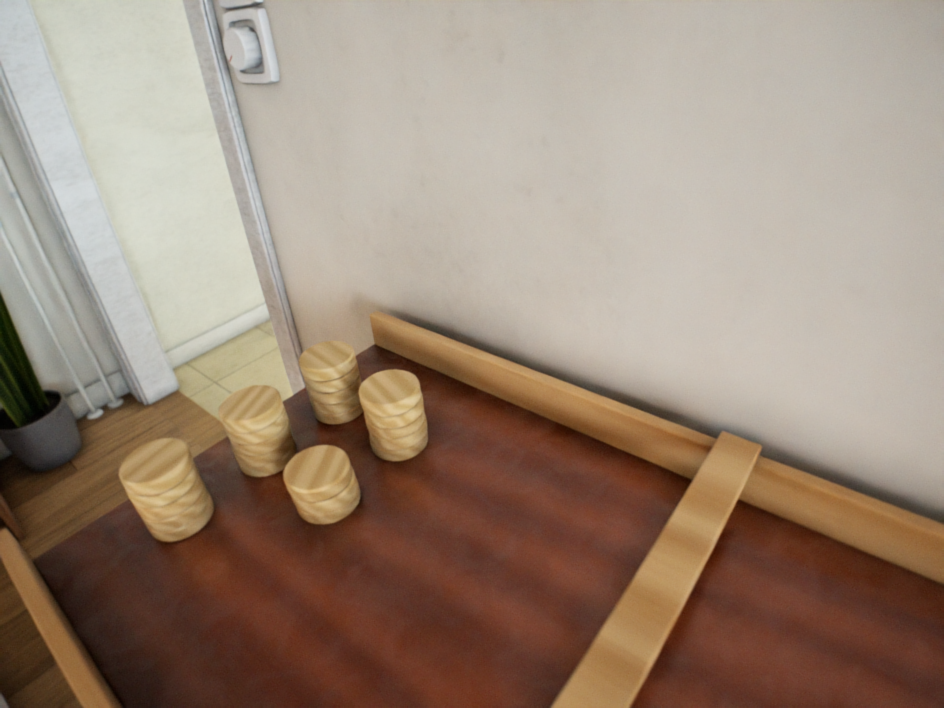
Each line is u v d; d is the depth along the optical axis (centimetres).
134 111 163.2
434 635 35.0
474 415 53.3
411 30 46.8
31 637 110.6
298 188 68.2
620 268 44.8
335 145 60.0
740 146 35.0
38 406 152.9
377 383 47.8
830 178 32.5
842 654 31.7
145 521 41.6
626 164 40.4
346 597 37.7
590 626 34.8
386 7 47.3
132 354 170.1
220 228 196.8
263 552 41.3
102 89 154.6
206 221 191.9
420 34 46.4
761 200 35.7
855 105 30.0
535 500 44.0
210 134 183.8
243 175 71.8
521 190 47.4
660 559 33.0
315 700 31.9
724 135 35.3
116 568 40.5
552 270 49.3
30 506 143.2
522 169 46.4
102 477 151.5
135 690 32.7
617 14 35.9
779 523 40.2
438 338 58.0
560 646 33.8
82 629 36.3
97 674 31.5
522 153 45.6
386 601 37.3
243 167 71.2
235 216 200.0
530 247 49.7
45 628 32.2
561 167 44.0
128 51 156.7
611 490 44.3
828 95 30.6
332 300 75.2
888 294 33.3
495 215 50.5
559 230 46.9
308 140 62.6
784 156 33.6
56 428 151.3
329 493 41.8
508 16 40.7
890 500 39.0
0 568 126.1
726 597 35.7
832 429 39.6
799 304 37.1
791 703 29.7
